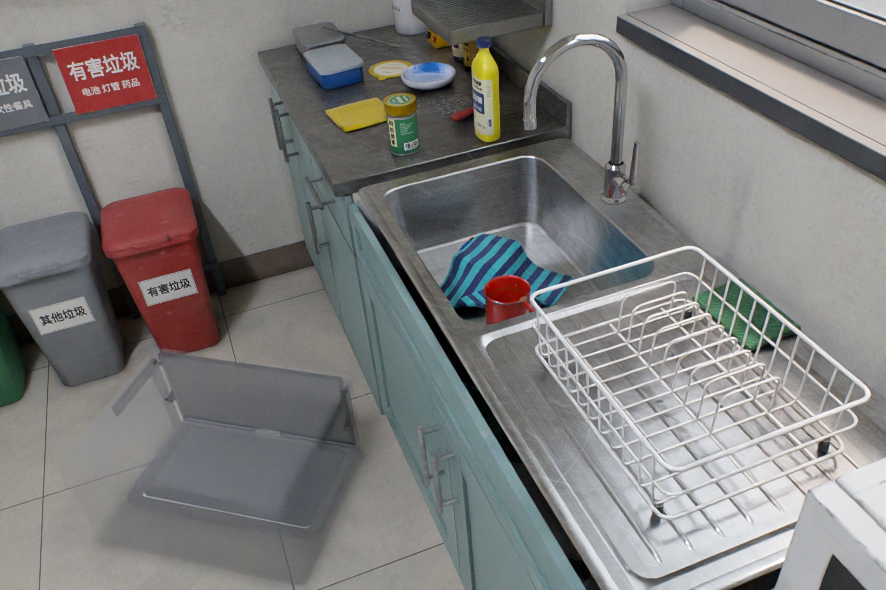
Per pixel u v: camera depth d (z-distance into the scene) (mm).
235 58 2473
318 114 2055
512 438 1109
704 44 1383
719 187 1416
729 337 1210
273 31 2468
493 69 1745
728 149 1362
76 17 2249
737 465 1023
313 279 2934
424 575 1908
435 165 1815
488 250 1684
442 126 1941
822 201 1186
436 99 2074
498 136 1847
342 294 2299
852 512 689
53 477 2252
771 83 1233
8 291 2269
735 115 1320
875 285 1133
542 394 1181
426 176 1739
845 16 1187
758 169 1303
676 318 1300
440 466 1570
